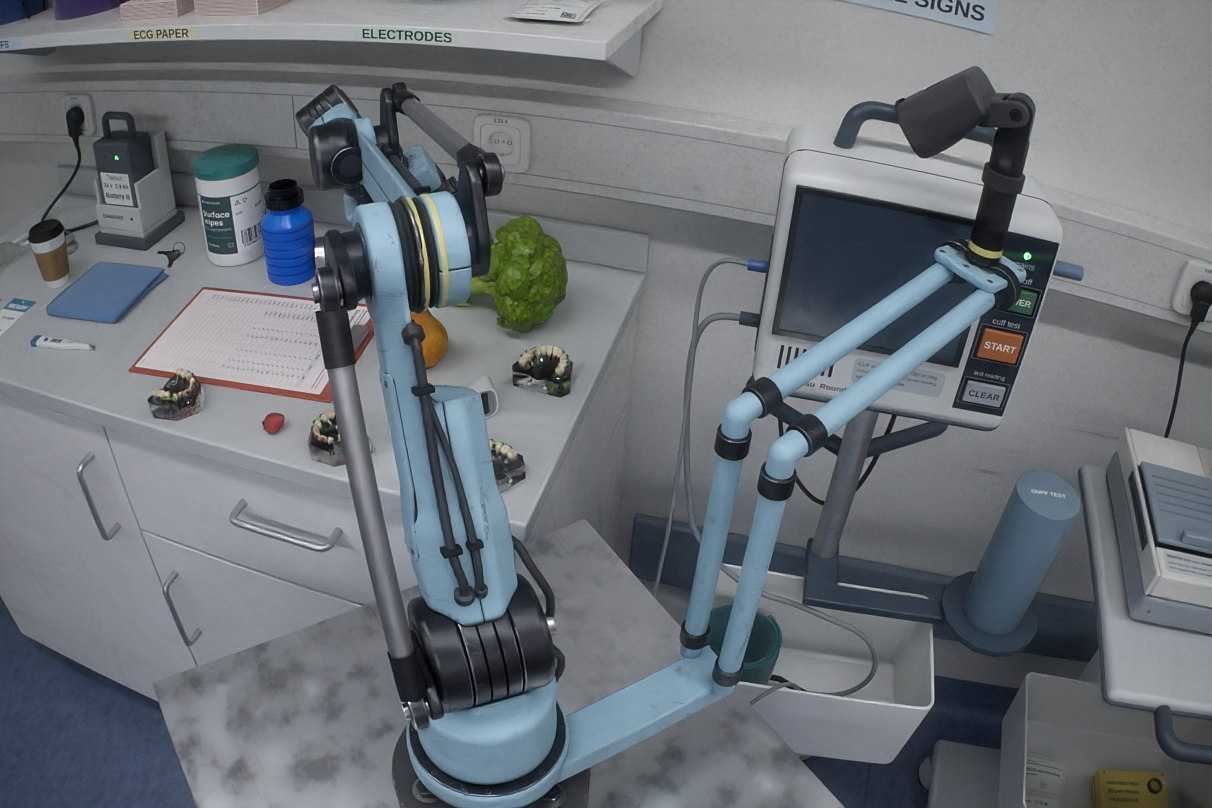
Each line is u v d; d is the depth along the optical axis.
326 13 1.003
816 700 0.957
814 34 1.105
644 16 1.042
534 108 1.214
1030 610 0.996
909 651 1.089
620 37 0.948
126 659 1.517
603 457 1.398
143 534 1.217
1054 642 1.580
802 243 0.767
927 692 0.965
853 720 0.970
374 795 0.695
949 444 1.420
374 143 0.694
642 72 1.204
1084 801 1.172
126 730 1.630
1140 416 1.280
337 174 0.695
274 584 1.179
